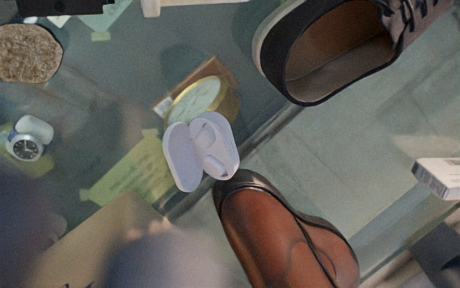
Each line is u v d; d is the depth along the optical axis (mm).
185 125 380
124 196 401
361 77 330
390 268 2184
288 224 381
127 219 371
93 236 386
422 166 474
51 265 396
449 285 1908
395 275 2197
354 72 339
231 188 406
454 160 497
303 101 318
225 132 367
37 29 298
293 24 309
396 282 2171
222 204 412
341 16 348
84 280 344
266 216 373
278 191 451
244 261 356
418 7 296
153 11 211
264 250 343
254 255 345
